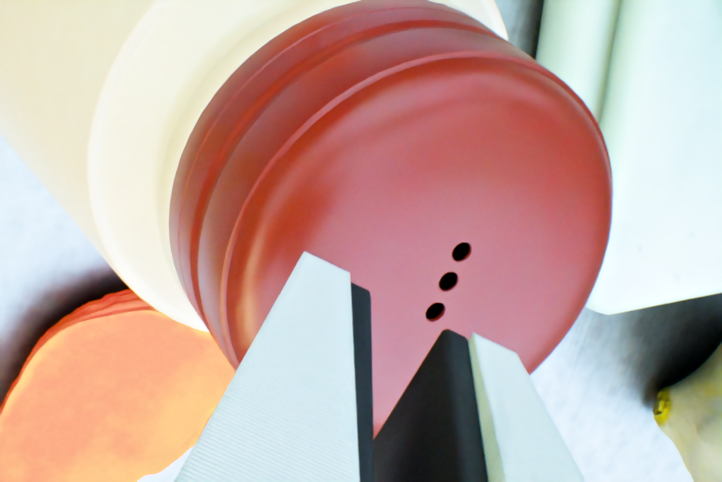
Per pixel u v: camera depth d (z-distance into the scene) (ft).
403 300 0.390
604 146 0.411
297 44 0.395
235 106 0.393
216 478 0.214
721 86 0.775
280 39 0.401
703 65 0.763
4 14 0.499
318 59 0.387
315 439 0.240
